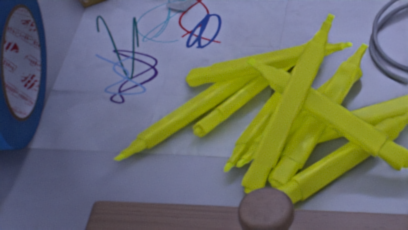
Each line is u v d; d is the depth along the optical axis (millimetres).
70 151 737
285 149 711
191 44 822
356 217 608
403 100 752
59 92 784
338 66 798
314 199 697
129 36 832
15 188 712
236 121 755
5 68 758
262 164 697
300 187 688
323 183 700
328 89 738
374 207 690
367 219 606
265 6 856
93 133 750
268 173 698
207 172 718
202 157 729
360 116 741
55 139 746
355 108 762
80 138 746
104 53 817
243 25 838
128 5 862
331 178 703
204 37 828
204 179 713
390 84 781
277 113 701
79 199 703
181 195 703
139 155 732
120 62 808
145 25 842
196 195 703
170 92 780
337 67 797
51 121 760
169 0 866
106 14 854
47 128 755
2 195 708
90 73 799
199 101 752
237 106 749
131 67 803
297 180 687
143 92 781
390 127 727
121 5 862
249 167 721
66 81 793
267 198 587
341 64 752
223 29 835
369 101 767
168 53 815
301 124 723
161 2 864
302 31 831
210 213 613
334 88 739
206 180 713
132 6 861
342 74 746
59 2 868
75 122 759
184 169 721
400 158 700
